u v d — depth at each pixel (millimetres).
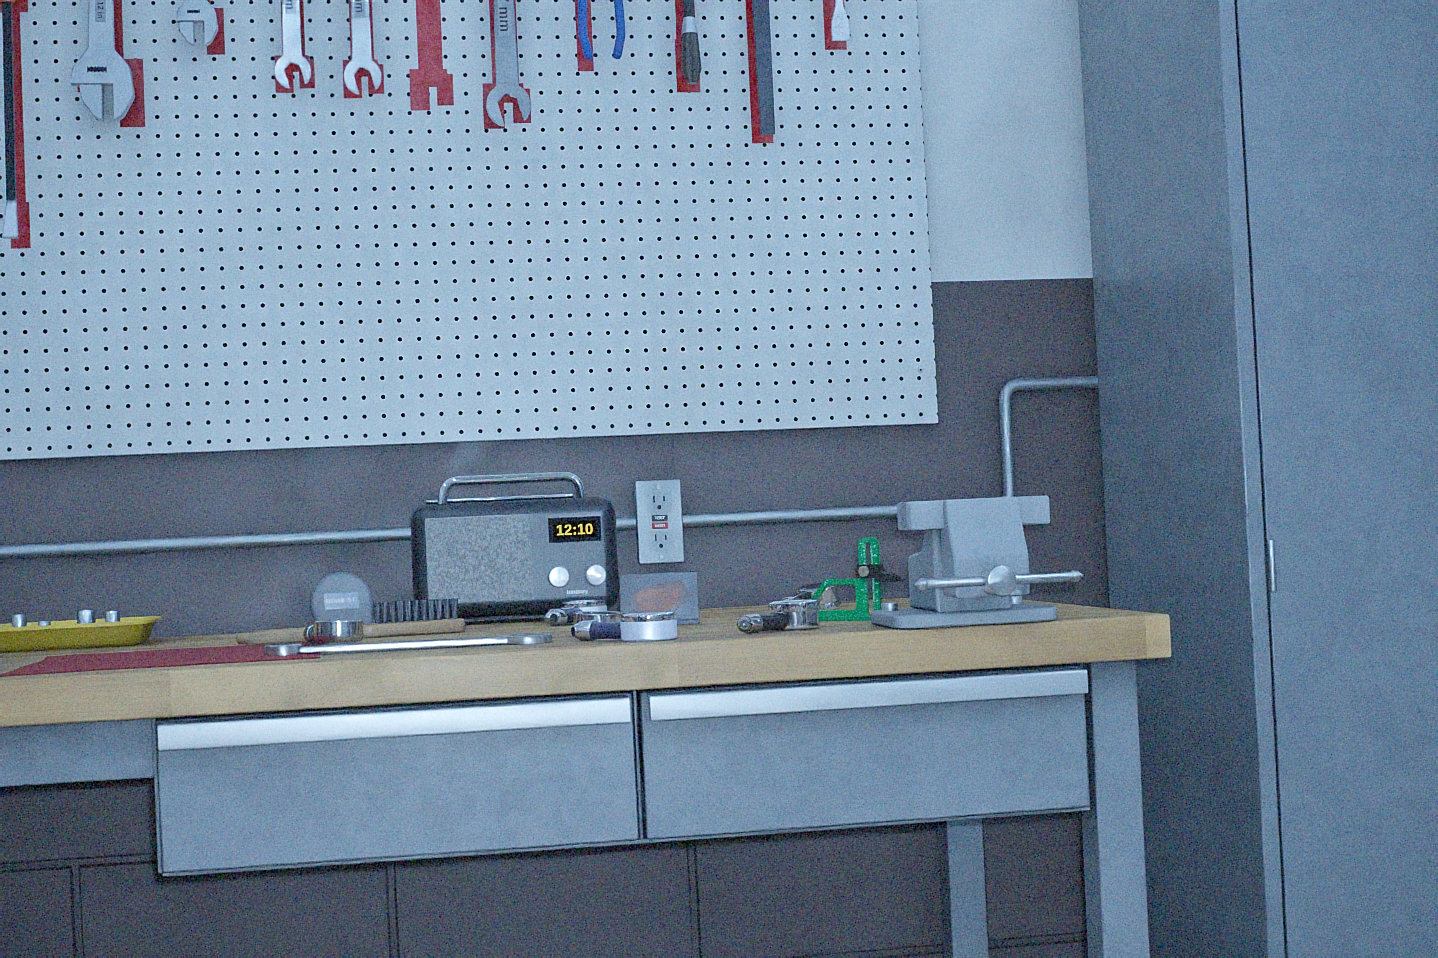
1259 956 2141
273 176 2439
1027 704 1856
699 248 2523
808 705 1792
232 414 2422
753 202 2536
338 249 2449
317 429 2438
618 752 1792
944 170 2596
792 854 2532
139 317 2407
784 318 2538
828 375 2545
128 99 2371
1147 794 2467
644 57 2519
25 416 2382
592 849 2491
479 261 2477
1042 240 2615
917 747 1838
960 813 1842
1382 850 2143
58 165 2397
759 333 2532
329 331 2444
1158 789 2428
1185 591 2313
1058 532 2606
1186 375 2281
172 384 2411
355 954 2440
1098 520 2616
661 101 2520
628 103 2513
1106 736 1877
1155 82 2336
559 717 1755
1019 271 2608
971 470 2589
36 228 2391
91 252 2400
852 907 2543
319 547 2451
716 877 2515
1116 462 2529
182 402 2413
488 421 2472
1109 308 2530
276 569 2441
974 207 2601
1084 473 2614
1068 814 2594
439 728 1738
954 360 2590
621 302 2504
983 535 1783
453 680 1745
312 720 1720
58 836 2387
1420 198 2174
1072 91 2628
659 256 2514
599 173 2505
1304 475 2141
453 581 2308
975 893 2448
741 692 1782
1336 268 2155
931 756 1840
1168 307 2327
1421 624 2158
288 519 2446
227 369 2423
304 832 1745
